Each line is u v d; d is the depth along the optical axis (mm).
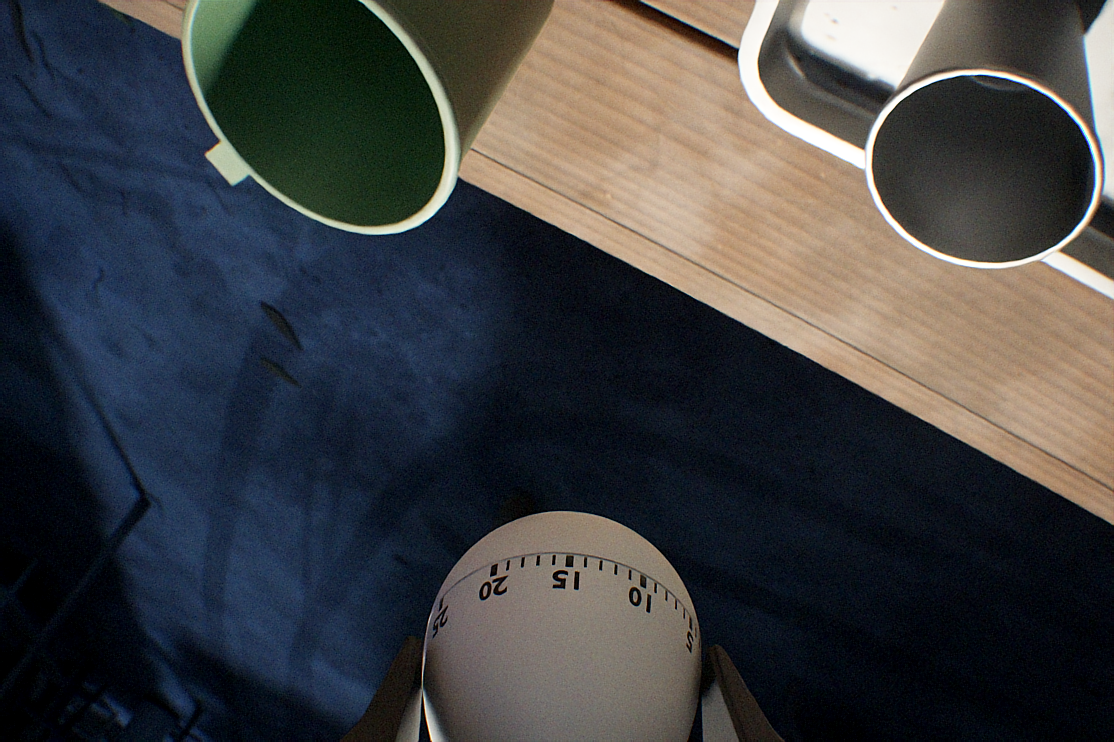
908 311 474
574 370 1884
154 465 3114
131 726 5786
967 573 1823
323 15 433
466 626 188
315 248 1948
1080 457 490
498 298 1827
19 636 5062
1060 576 1719
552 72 463
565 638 179
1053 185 320
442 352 2017
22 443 3565
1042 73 275
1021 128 352
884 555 1889
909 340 487
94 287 2444
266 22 405
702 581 2226
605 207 510
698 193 478
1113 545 1607
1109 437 473
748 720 173
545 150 499
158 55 1735
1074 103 268
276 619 3677
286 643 3839
